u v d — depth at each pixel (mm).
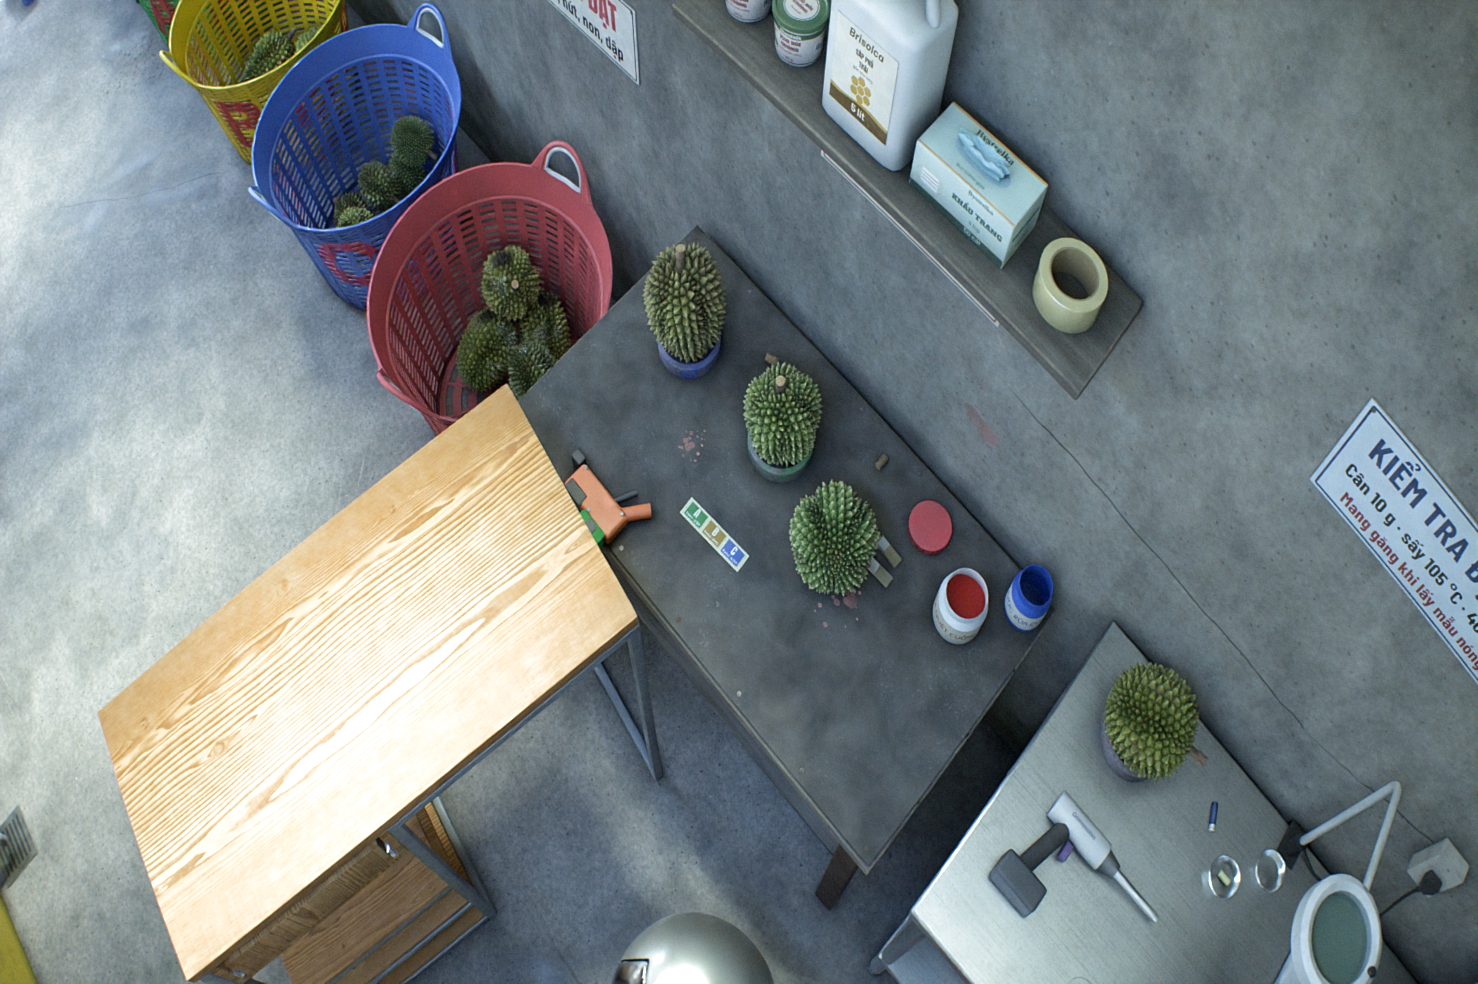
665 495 2283
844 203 2063
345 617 1912
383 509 1995
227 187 3571
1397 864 1658
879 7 1440
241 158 3622
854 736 2086
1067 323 1496
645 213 2825
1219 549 1691
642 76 2418
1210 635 1832
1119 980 1779
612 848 2723
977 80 1577
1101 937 1811
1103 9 1301
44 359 3303
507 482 2018
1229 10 1136
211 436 3181
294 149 3239
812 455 2320
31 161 3676
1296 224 1222
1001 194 1502
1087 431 1831
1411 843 1597
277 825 1760
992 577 2213
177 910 1692
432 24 3308
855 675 2133
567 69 2709
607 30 2416
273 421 3200
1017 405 1965
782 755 2072
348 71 3271
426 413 2637
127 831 2693
